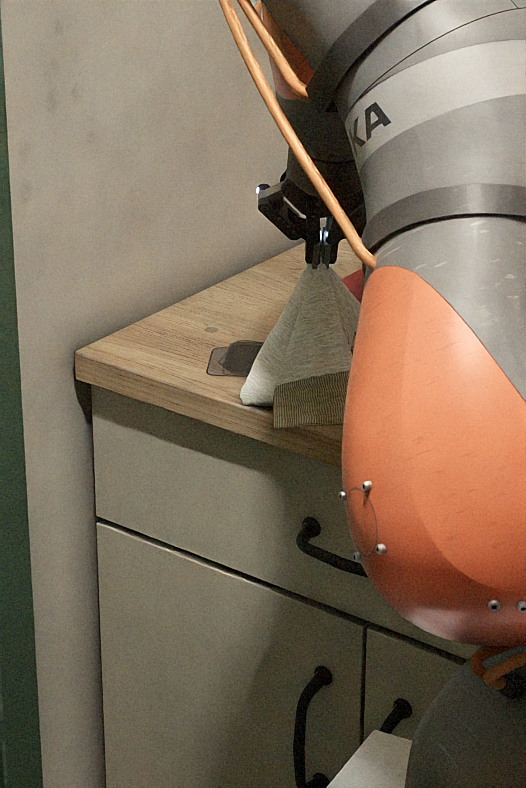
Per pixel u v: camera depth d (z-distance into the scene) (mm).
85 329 1984
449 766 1126
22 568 1982
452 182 1062
